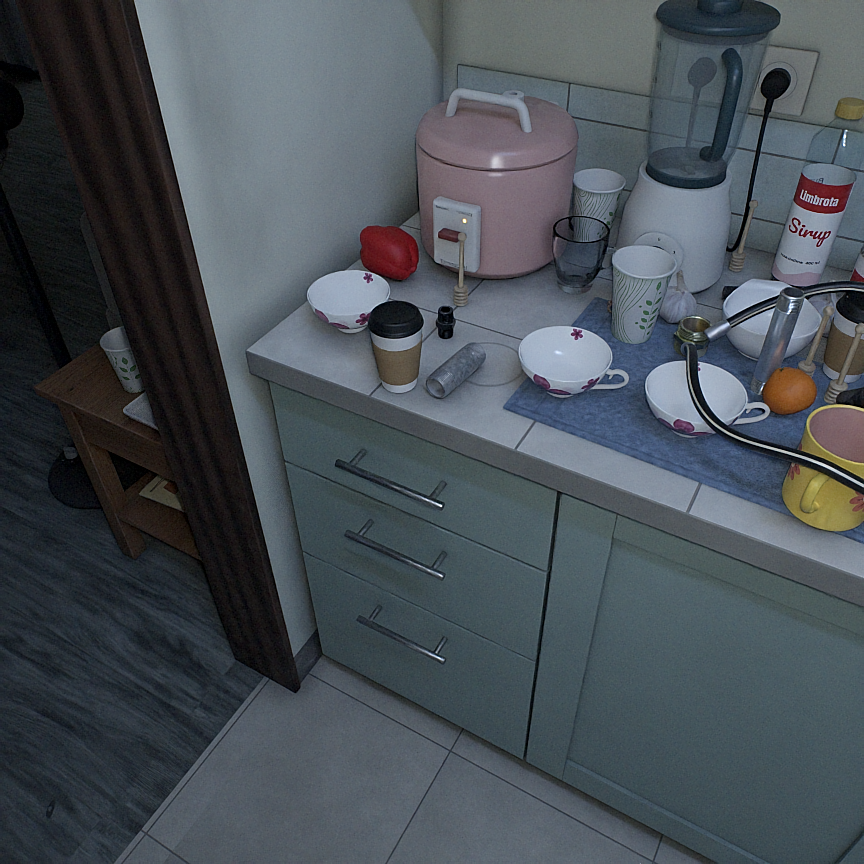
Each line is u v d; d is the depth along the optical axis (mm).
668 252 1085
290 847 1393
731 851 1250
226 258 1016
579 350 992
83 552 1897
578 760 1341
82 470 2058
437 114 1125
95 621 1750
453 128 1082
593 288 1161
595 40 1180
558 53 1220
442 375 962
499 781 1474
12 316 2659
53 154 3655
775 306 900
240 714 1581
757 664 973
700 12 936
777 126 1118
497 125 1076
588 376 970
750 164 1166
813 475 775
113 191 938
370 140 1213
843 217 1145
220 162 952
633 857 1372
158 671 1656
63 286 2796
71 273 2861
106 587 1819
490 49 1270
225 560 1399
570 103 1249
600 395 973
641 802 1301
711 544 841
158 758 1517
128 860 1382
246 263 1053
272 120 1007
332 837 1405
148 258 982
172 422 1199
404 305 946
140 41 793
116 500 1756
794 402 900
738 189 1196
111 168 914
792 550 794
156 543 1914
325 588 1419
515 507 1016
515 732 1378
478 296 1150
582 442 916
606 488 870
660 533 912
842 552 791
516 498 1005
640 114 1204
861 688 908
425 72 1287
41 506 2010
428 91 1314
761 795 1132
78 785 1481
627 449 901
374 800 1452
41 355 2492
